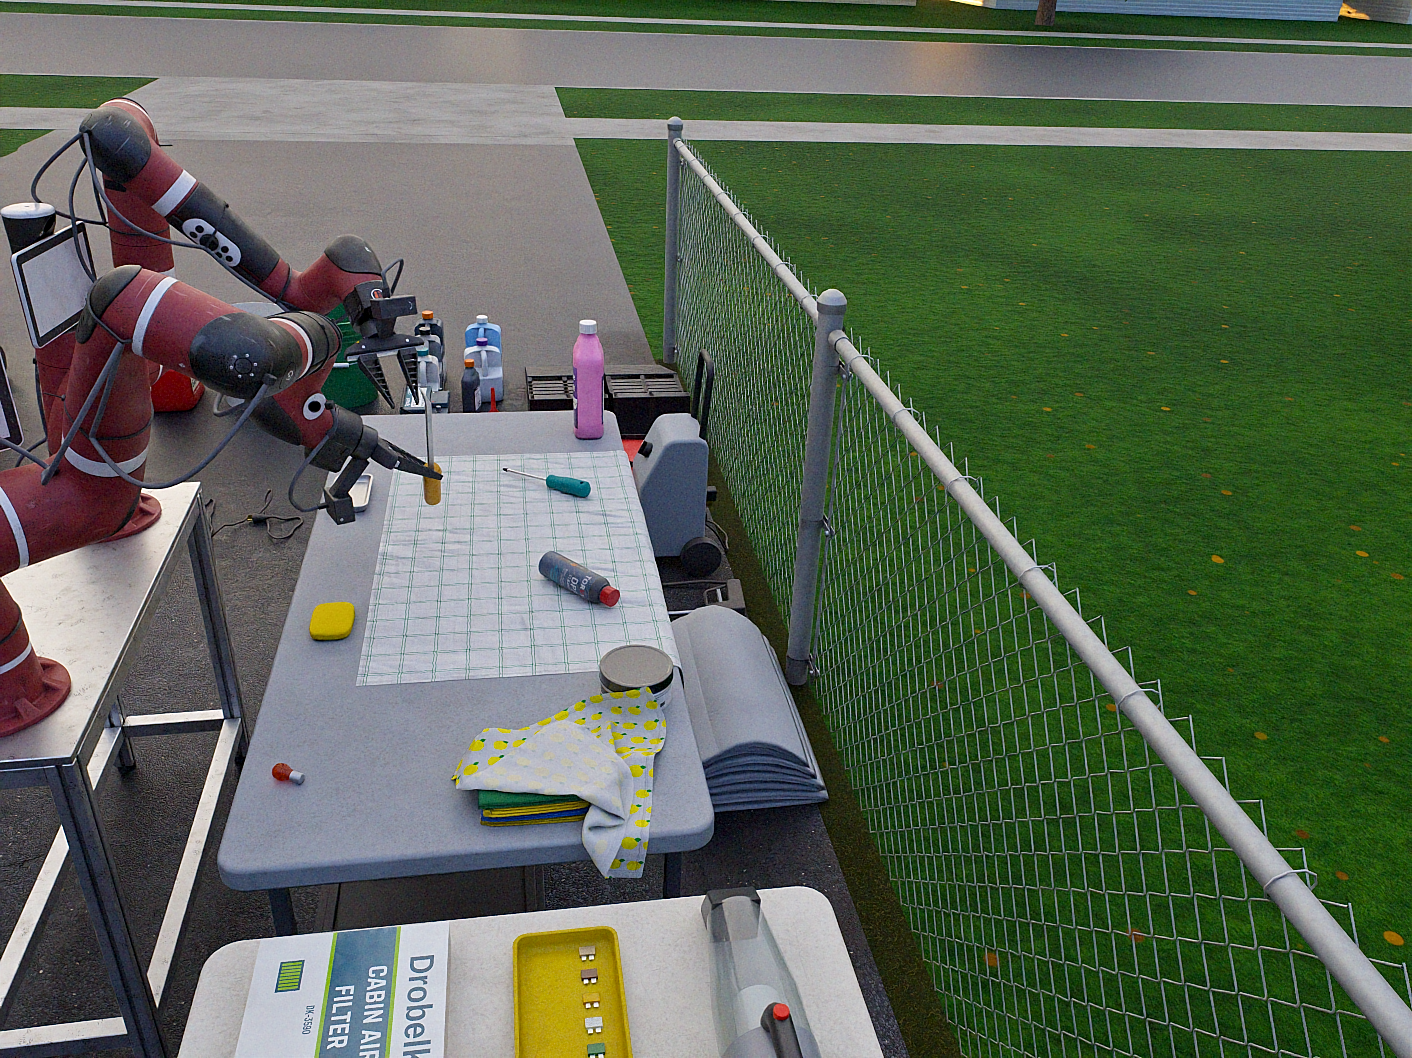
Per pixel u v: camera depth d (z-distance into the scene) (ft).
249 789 5.065
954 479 6.164
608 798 4.926
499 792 4.917
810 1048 3.670
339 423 5.949
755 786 8.474
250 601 10.823
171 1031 6.675
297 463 13.544
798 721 9.131
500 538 7.199
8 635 5.299
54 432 6.699
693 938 4.428
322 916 6.230
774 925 4.503
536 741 5.199
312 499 12.739
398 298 6.256
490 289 20.175
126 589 6.494
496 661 6.011
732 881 7.914
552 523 7.407
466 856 4.805
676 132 15.535
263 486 12.971
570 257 22.312
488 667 5.960
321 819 4.918
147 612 6.469
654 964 4.309
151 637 10.225
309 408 5.792
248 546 11.747
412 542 7.105
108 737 8.302
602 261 22.152
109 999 6.851
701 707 8.778
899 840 7.657
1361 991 3.264
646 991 4.199
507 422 8.859
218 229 6.457
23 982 6.931
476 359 15.331
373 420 8.781
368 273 6.609
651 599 6.617
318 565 6.813
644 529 7.412
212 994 4.107
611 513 7.568
